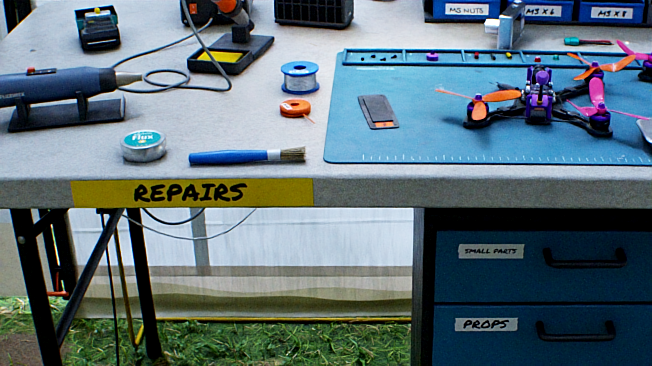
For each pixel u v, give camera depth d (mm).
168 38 1559
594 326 1379
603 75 1365
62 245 2094
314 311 2196
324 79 1401
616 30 1636
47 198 1135
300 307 2196
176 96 1340
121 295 2173
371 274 2166
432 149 1193
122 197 1138
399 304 2205
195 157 1143
